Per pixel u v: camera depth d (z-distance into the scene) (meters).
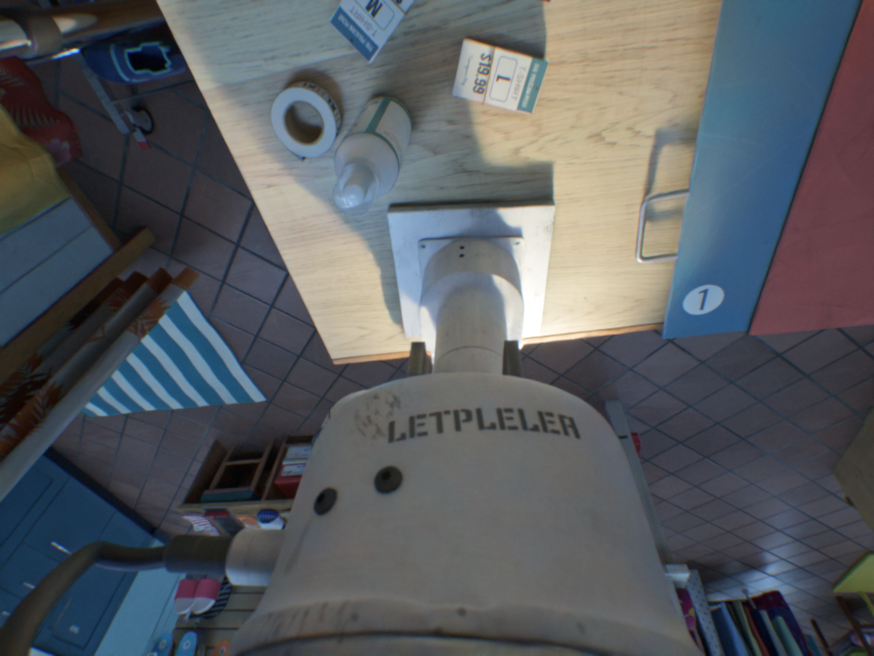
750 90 0.405
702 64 0.411
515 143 0.469
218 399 2.225
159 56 1.100
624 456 0.093
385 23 0.395
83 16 0.386
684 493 2.524
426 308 0.512
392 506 0.073
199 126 1.349
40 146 0.720
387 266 0.584
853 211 0.467
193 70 0.444
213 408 2.296
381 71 0.433
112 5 0.420
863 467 2.061
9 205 0.665
